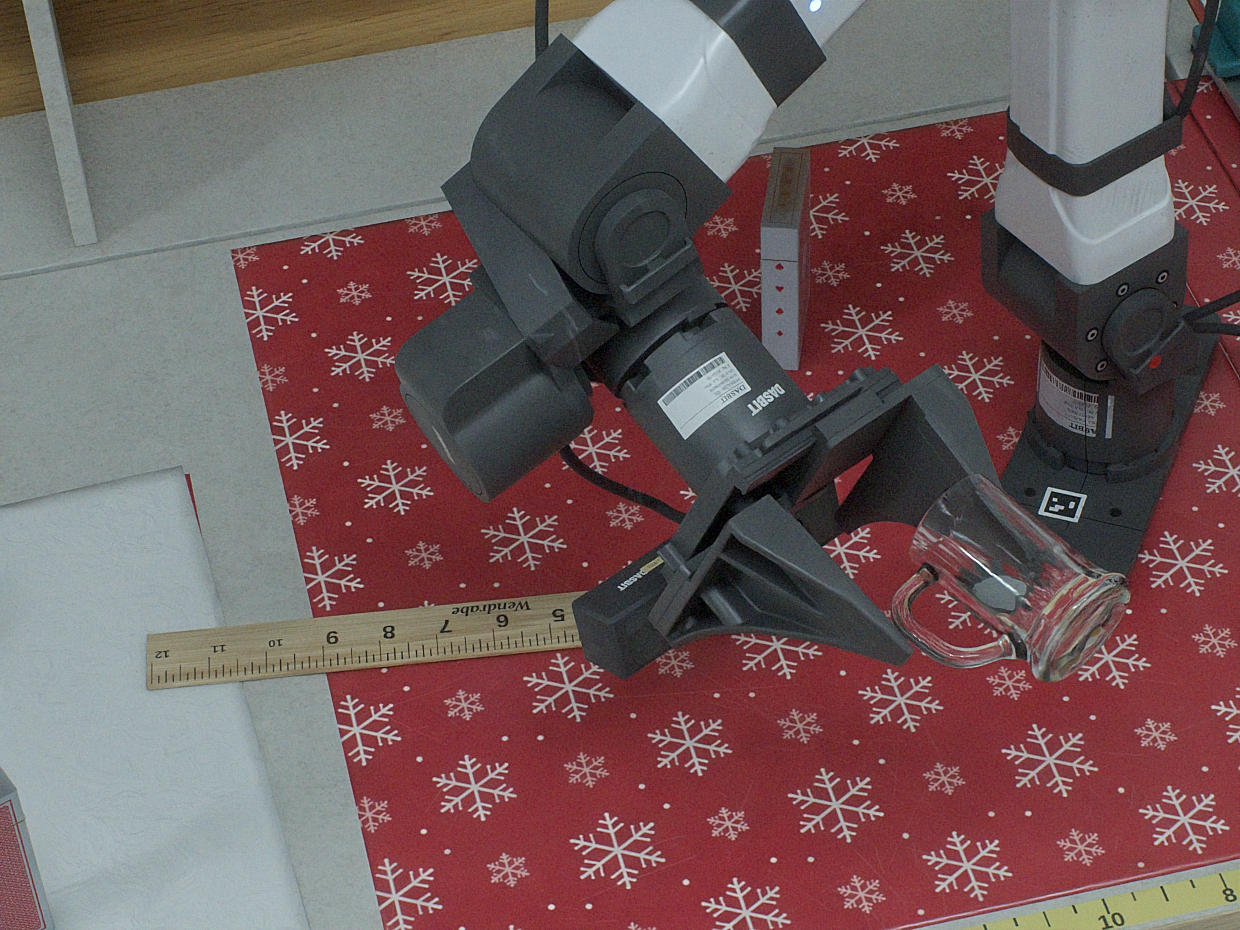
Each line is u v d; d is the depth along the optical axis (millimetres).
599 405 1514
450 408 1170
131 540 1460
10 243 1618
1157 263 1357
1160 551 1430
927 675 1381
